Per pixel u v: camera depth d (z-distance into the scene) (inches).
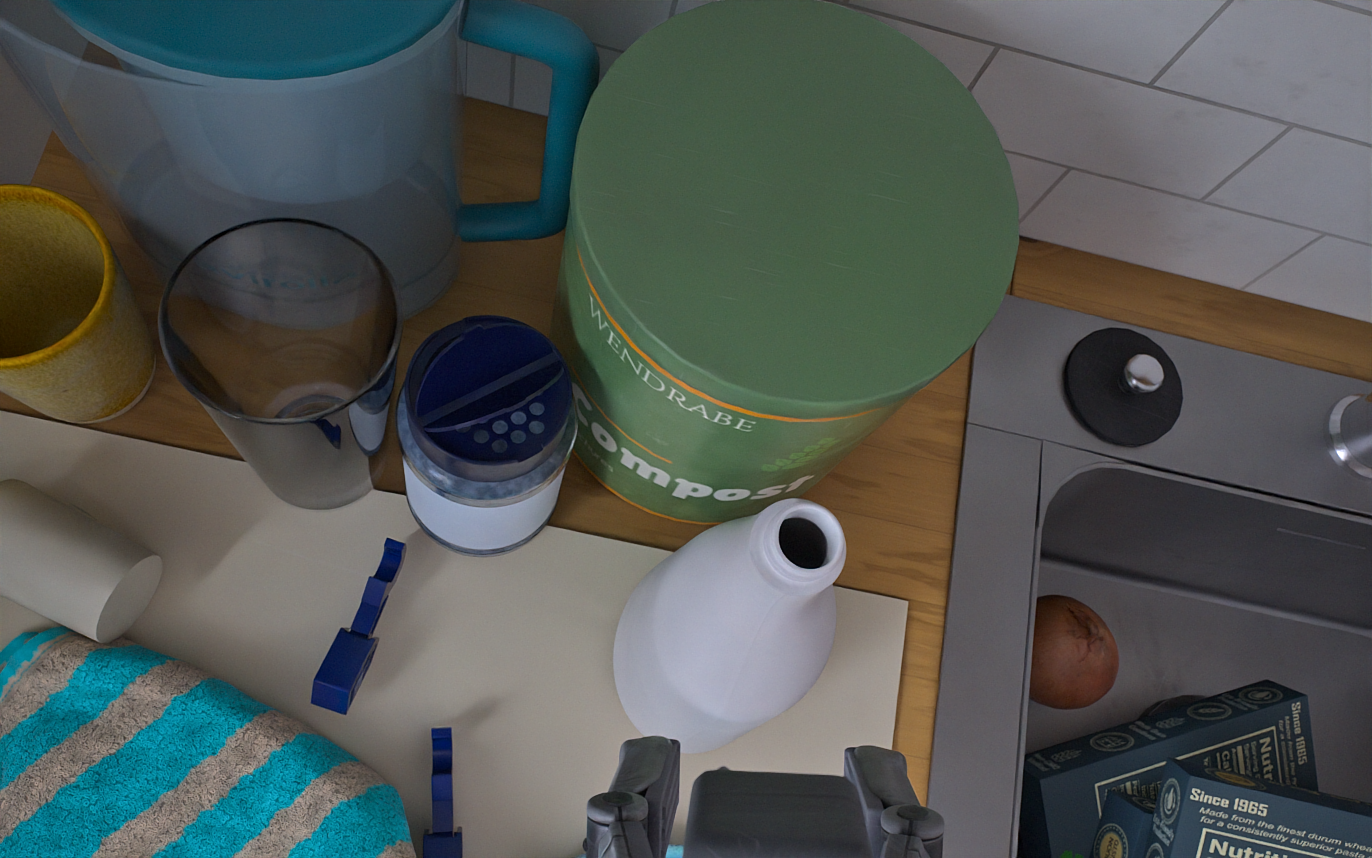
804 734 22.44
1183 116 21.88
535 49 16.63
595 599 22.49
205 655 20.94
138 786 19.10
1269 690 28.78
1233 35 19.68
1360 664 32.45
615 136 16.61
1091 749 27.47
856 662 23.05
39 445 21.49
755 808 5.72
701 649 17.16
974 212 17.32
